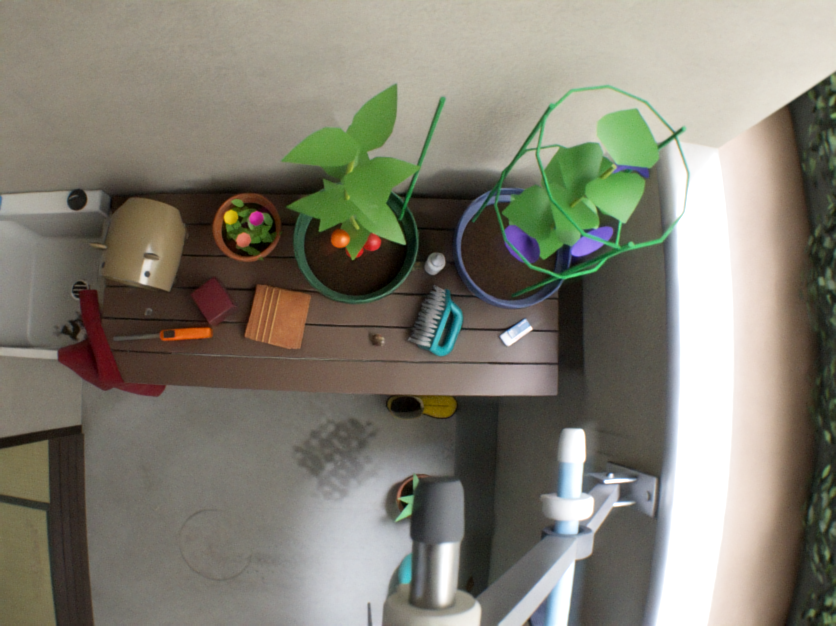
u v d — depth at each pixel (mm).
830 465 1610
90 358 1139
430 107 758
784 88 556
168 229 990
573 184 597
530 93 693
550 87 670
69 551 1768
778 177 1902
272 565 1774
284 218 1132
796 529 1757
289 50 618
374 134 572
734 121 677
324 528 1788
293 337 1100
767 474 1783
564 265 968
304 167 1017
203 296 1061
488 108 748
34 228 1344
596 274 1078
